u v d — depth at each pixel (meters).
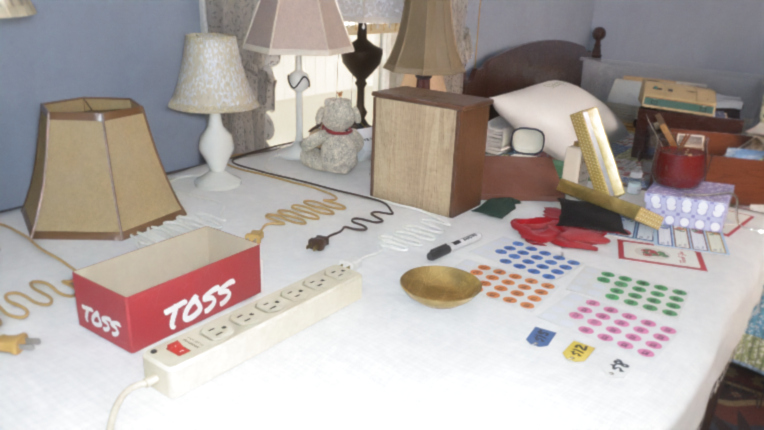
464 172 1.180
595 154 1.273
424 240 1.083
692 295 0.921
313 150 1.473
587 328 0.819
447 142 1.150
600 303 0.885
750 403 2.011
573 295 0.905
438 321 0.826
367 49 1.655
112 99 1.144
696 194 1.160
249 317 0.742
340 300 0.837
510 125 2.470
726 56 3.168
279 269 0.955
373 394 0.676
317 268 0.963
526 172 1.339
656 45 3.347
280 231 1.097
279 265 0.968
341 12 1.572
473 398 0.676
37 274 0.910
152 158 1.103
